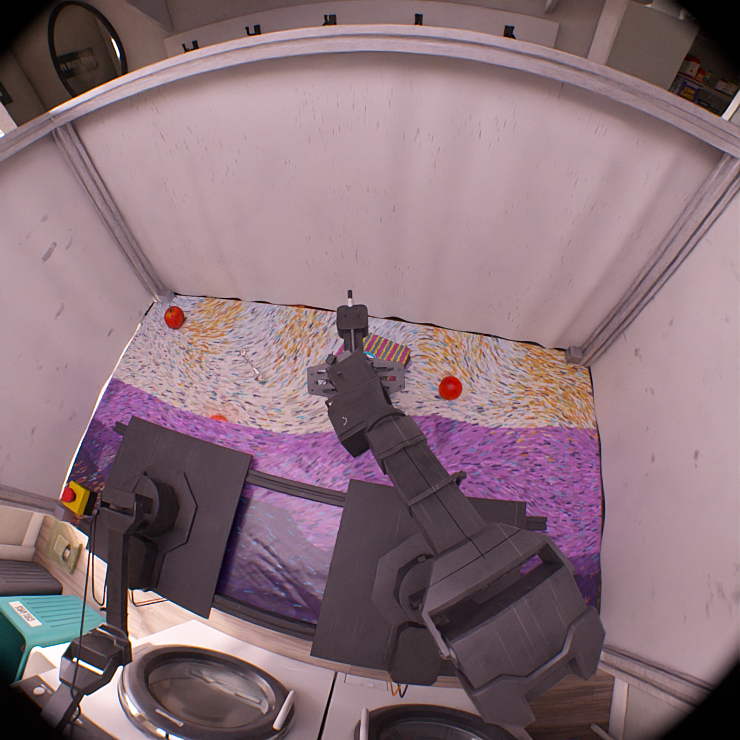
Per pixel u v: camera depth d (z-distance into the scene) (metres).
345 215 0.606
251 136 0.466
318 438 0.691
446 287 0.724
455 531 0.197
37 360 0.512
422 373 0.772
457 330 0.838
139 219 0.669
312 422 0.711
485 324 0.801
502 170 0.443
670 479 0.388
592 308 0.649
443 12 0.504
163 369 0.790
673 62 0.650
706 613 0.219
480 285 0.685
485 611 0.148
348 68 0.346
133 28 0.561
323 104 0.403
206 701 0.653
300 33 0.272
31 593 0.786
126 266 0.774
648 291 0.502
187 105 0.404
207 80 0.363
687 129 0.231
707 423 0.326
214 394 0.749
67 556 1.062
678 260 0.406
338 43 0.283
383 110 0.399
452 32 0.247
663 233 0.414
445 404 0.728
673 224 0.389
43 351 0.530
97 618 0.897
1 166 0.314
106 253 0.683
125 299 0.804
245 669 0.702
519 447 0.665
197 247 0.744
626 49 0.704
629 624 0.348
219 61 0.306
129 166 0.521
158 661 0.558
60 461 0.592
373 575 0.507
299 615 0.489
